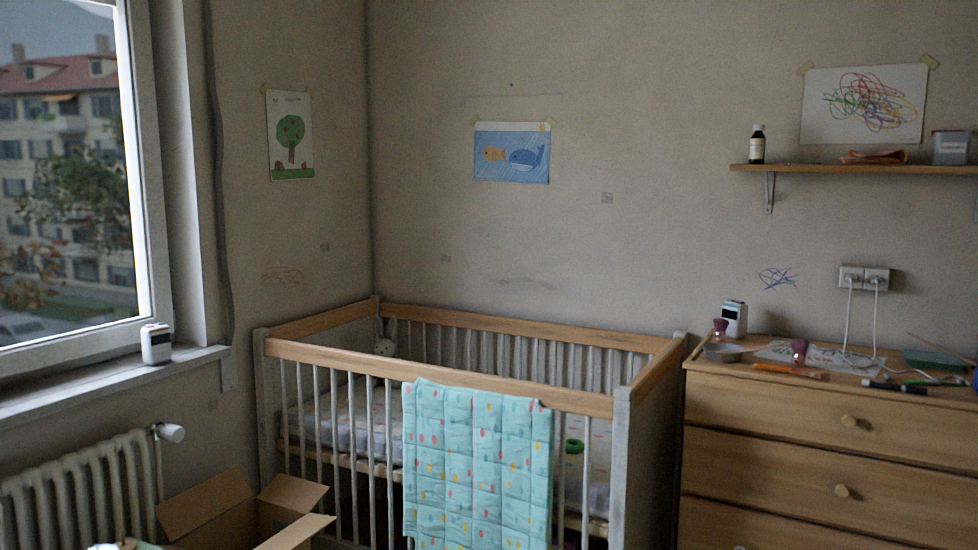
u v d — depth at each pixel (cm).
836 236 201.9
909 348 197.7
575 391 175.6
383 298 282.6
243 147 218.3
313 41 241.8
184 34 196.3
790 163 193.7
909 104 188.6
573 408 176.1
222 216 211.6
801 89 200.4
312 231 249.5
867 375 174.7
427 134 261.0
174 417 204.2
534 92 238.5
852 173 197.6
